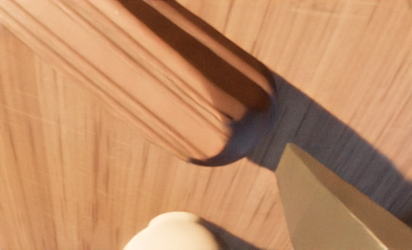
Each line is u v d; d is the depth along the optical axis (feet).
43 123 0.497
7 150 0.532
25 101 0.472
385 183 0.574
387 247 0.175
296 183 0.251
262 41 0.413
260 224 0.649
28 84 0.454
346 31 0.403
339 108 0.475
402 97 0.462
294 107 0.475
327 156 0.534
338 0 0.380
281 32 0.406
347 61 0.429
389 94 0.459
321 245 0.224
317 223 0.227
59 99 0.470
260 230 0.661
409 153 0.530
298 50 0.420
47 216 0.640
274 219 0.638
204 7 0.387
